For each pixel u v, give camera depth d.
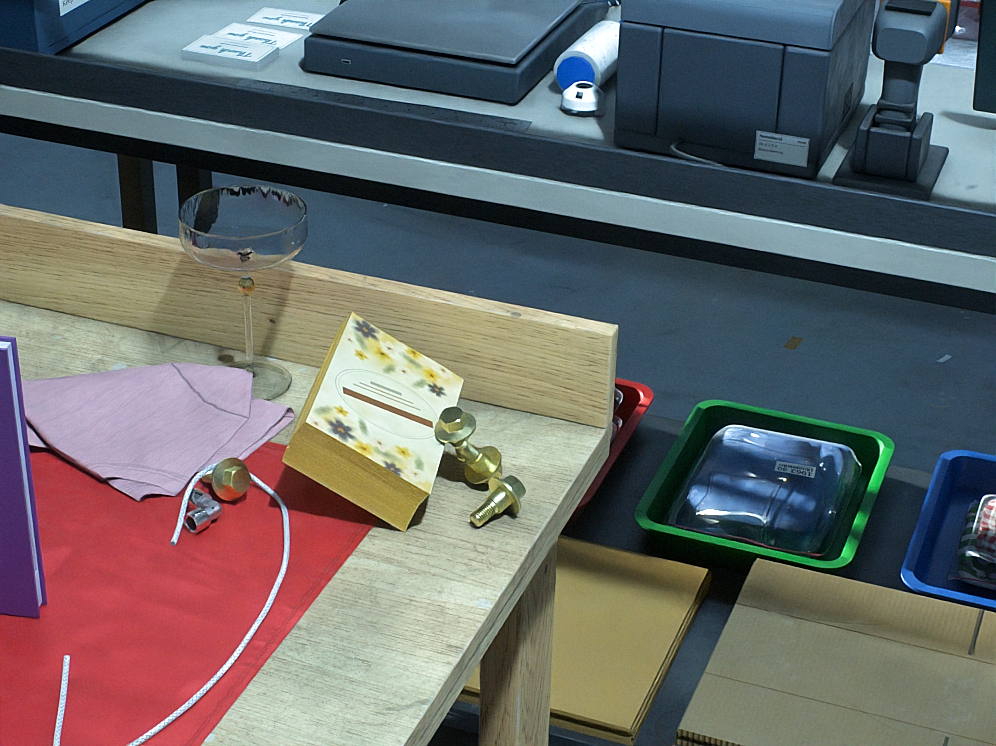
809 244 1.698
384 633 1.333
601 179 1.748
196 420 1.561
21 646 1.310
